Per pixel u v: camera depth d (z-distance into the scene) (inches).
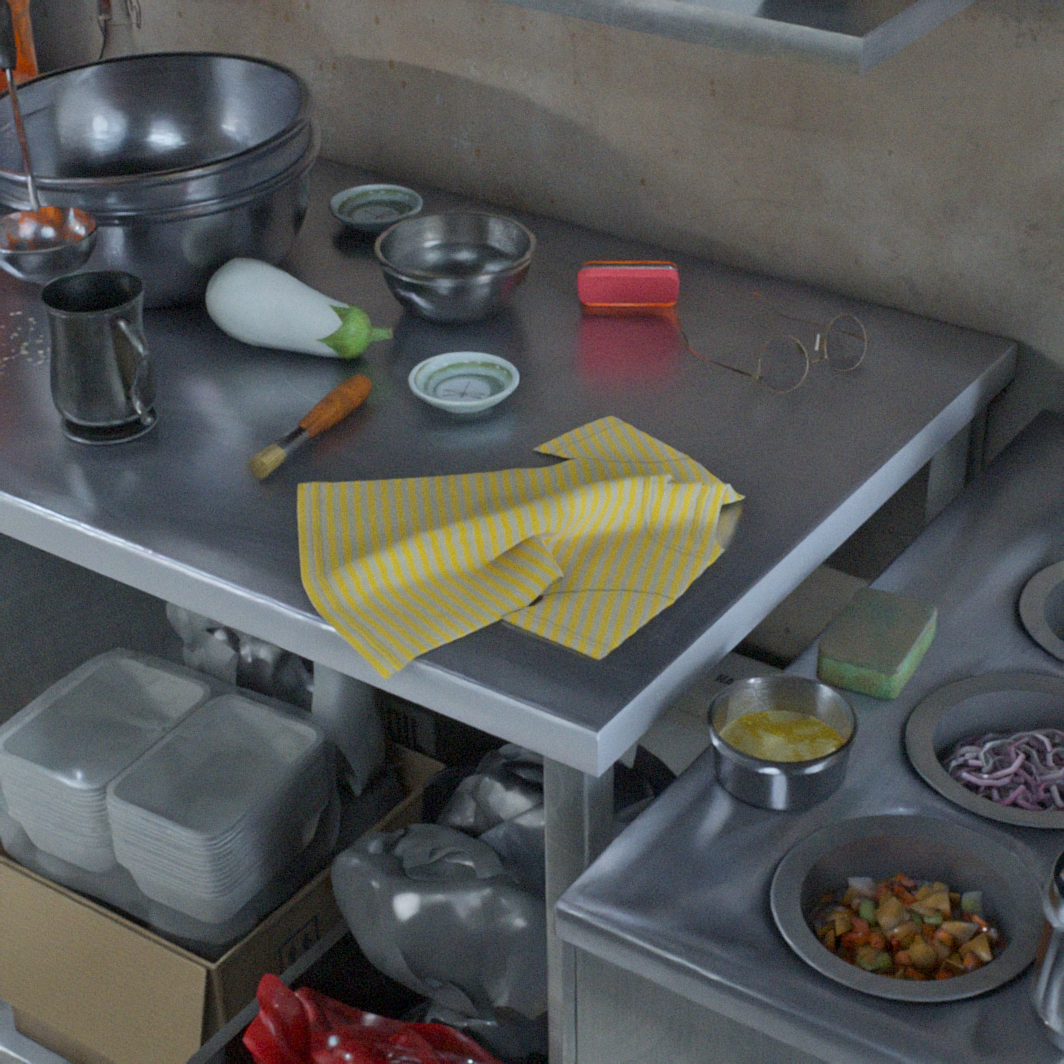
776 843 58.48
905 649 63.86
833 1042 52.91
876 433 72.56
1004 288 77.75
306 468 71.28
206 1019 80.03
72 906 81.47
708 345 78.23
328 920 83.72
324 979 78.42
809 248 81.80
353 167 92.91
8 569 91.36
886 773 60.95
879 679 63.51
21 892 82.97
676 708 87.60
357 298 82.05
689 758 84.82
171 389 76.12
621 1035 57.83
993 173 75.94
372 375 76.74
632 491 67.28
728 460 71.22
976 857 57.84
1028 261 76.71
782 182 81.16
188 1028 79.37
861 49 60.18
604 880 57.34
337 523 68.14
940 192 77.49
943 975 55.60
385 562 64.85
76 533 68.73
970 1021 52.75
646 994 56.46
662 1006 56.30
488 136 88.35
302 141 81.08
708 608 63.91
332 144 93.57
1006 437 80.54
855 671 63.80
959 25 74.15
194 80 87.51
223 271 77.50
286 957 81.96
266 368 77.34
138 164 88.21
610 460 70.85
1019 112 74.33
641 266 82.56
